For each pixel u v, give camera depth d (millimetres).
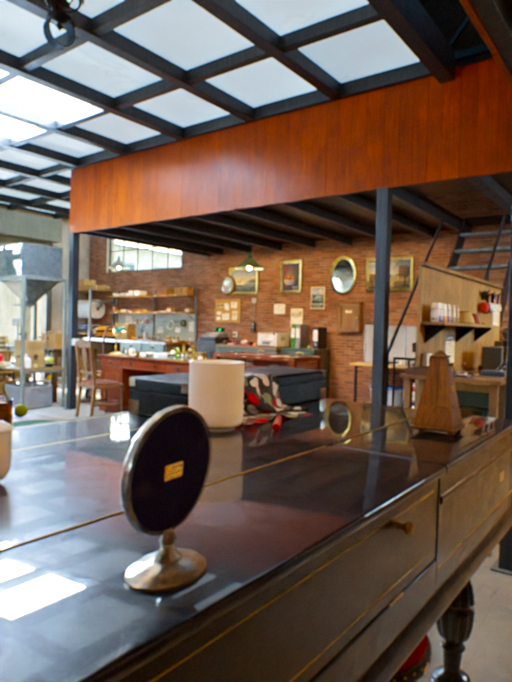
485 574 2666
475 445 1335
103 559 640
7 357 8394
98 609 527
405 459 1175
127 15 3614
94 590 564
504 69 2435
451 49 4135
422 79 4374
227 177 5636
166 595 559
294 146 5131
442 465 1130
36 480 948
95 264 11532
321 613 754
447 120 4254
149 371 7483
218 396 1409
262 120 5359
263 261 8829
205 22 3860
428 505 1097
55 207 10118
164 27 3938
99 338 10135
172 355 7280
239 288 9122
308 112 5035
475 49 5799
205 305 9605
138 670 485
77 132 5989
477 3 1963
